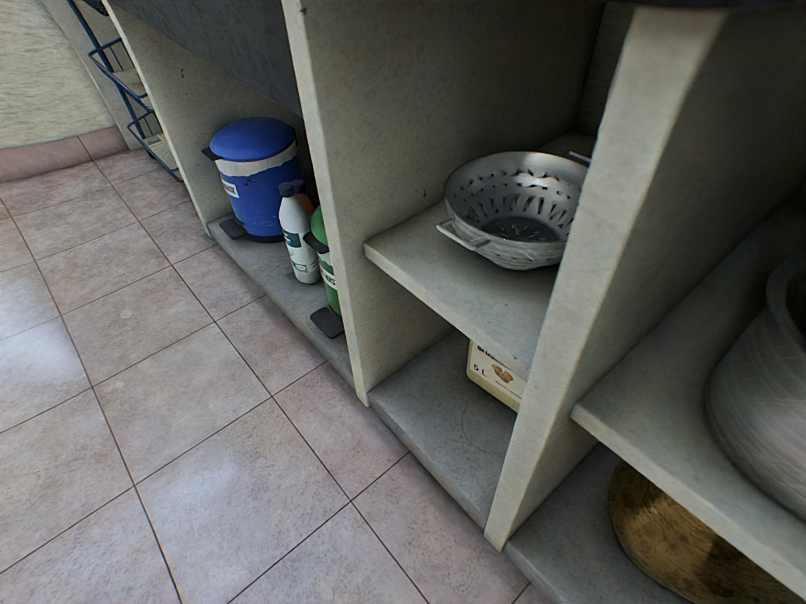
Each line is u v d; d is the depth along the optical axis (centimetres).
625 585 69.3
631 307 41.7
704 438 45.2
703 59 22.1
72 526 84.3
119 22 101.8
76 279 132.3
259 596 75.0
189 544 80.9
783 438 37.6
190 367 108.5
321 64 49.8
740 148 36.2
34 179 172.9
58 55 163.6
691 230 41.1
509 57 69.0
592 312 35.0
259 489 87.4
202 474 89.9
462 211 67.0
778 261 62.9
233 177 117.2
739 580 56.3
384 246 68.3
